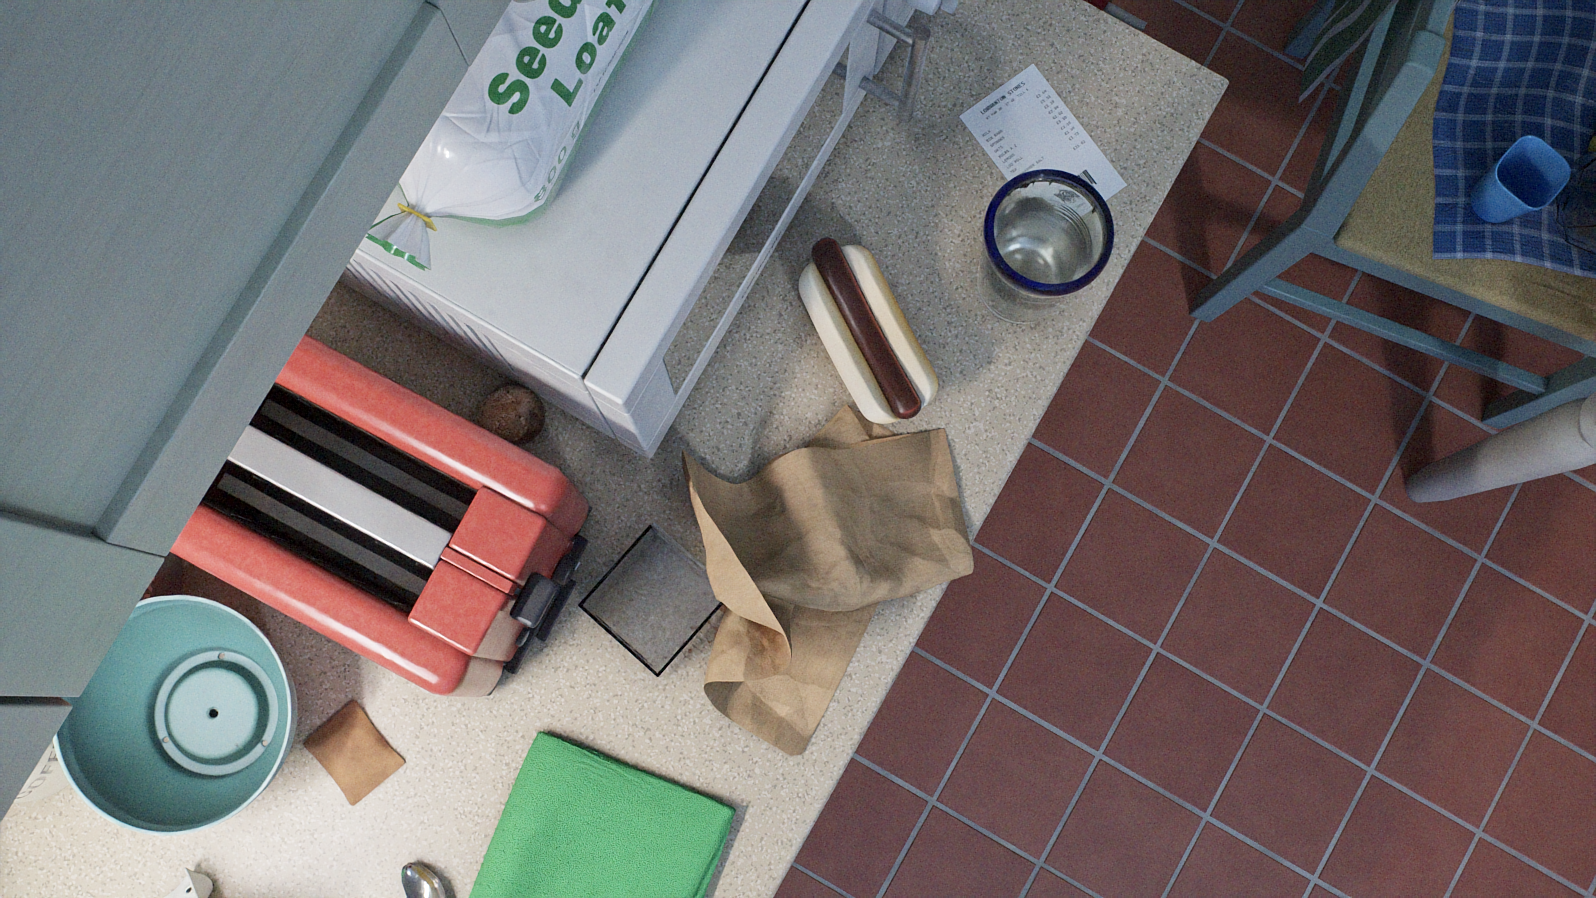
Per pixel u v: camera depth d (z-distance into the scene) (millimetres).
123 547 730
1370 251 1839
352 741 1307
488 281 1095
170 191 621
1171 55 1389
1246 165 2321
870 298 1324
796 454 1306
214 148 635
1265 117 2328
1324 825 2209
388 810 1309
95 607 734
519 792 1293
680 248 1101
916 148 1377
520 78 989
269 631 1325
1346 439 2273
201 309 697
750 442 1346
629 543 1336
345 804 1309
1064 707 2226
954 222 1370
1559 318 1830
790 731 1315
